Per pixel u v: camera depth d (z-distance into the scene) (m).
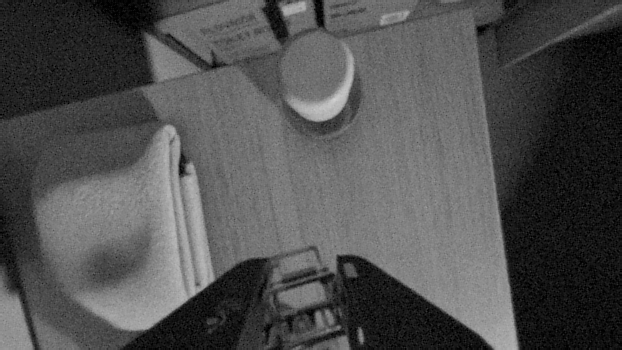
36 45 0.359
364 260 0.112
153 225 0.207
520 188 0.996
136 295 0.206
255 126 0.236
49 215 0.219
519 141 0.981
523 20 0.825
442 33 0.210
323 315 0.112
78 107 0.256
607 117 0.938
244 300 0.080
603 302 0.998
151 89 0.245
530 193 0.993
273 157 0.237
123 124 0.252
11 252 0.294
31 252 0.279
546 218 0.995
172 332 0.065
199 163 0.246
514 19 0.860
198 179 0.248
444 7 0.835
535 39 0.793
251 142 0.238
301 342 0.093
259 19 0.681
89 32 0.449
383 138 0.223
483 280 0.224
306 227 0.239
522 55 0.853
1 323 0.276
